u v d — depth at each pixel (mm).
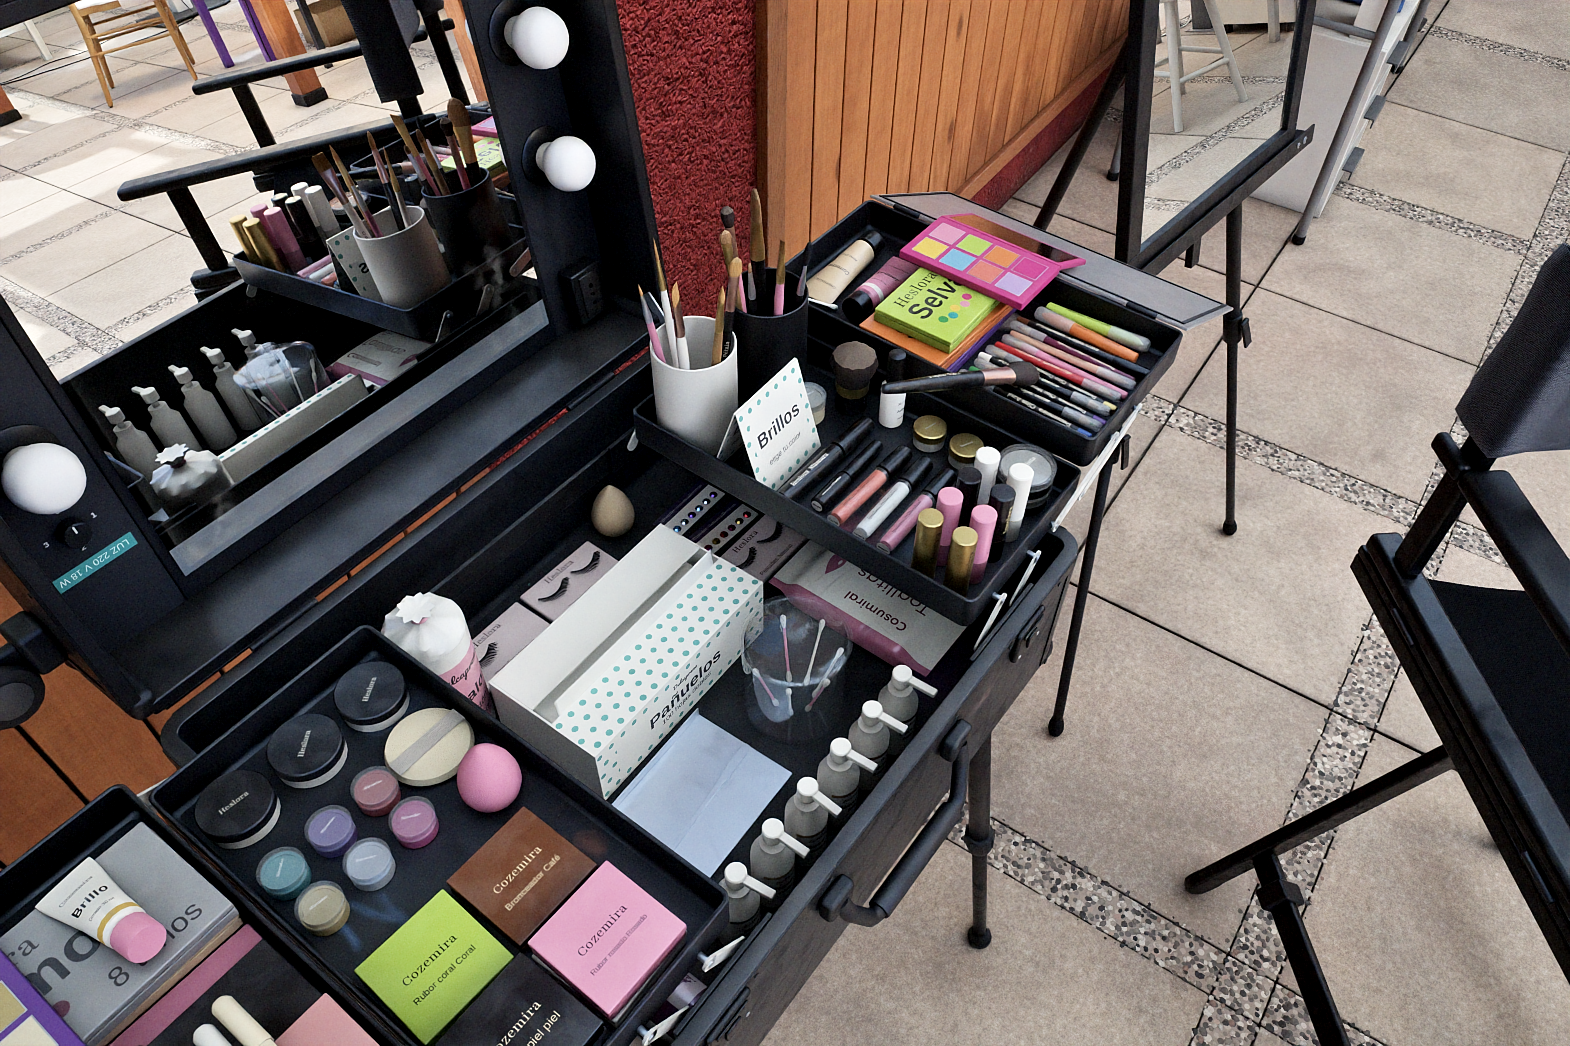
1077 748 1883
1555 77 3419
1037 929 1681
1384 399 2460
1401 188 3004
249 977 653
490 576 1059
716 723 999
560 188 1004
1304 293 2701
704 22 1572
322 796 789
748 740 988
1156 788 1837
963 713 884
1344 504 2256
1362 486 2290
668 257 1746
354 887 747
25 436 756
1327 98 2712
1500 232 2881
